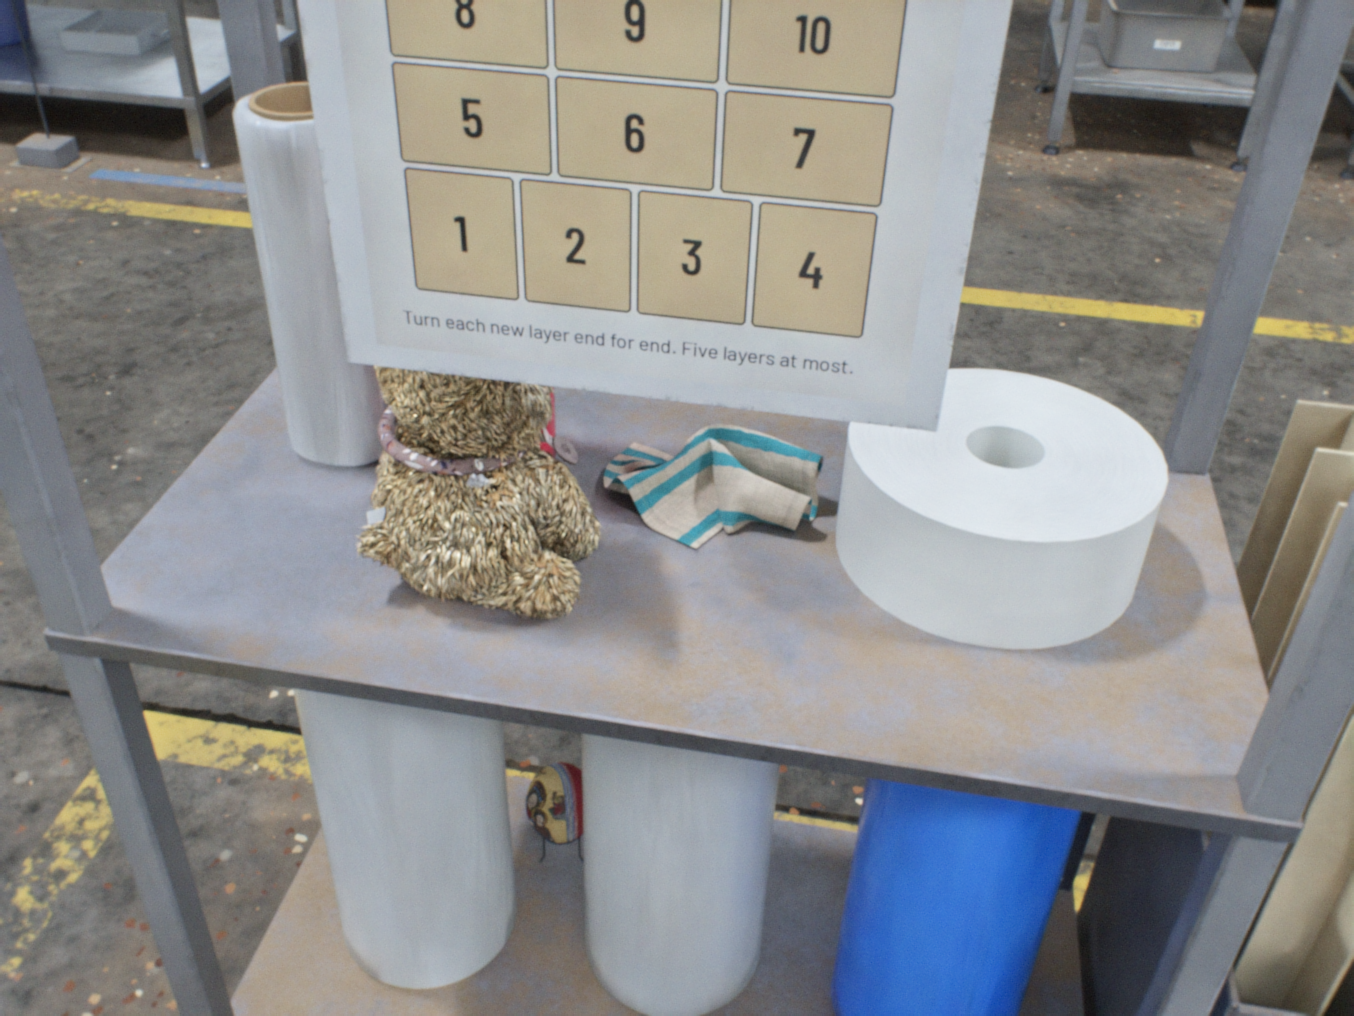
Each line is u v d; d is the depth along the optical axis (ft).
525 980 4.501
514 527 3.050
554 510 3.099
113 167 11.598
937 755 2.833
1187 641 3.160
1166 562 3.415
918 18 1.911
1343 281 10.312
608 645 3.096
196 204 10.979
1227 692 3.018
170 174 11.499
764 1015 4.415
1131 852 4.306
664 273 2.227
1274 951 3.366
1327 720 2.537
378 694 2.992
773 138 2.055
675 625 3.161
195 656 3.036
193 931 3.805
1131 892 4.239
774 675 3.026
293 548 3.370
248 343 9.051
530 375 2.400
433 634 3.112
